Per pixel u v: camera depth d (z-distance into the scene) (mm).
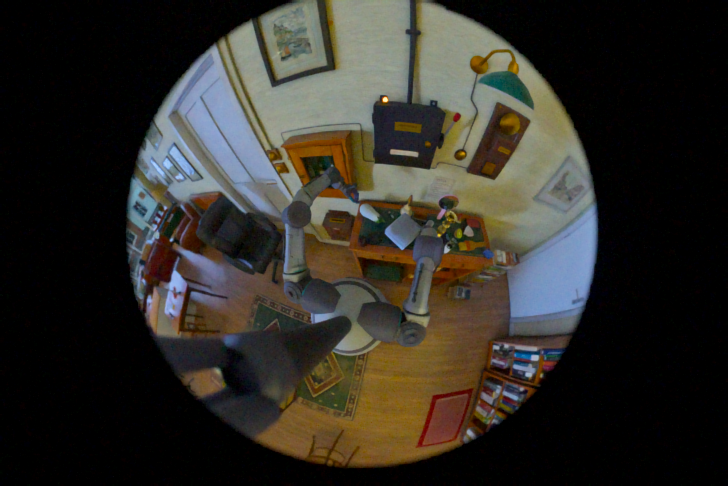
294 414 706
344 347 300
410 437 493
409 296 344
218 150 770
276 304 1444
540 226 684
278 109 473
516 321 925
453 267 820
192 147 623
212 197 1278
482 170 525
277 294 1513
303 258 414
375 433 585
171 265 1563
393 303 1407
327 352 131
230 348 55
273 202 1394
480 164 514
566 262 466
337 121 527
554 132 185
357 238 814
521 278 1069
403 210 856
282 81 344
